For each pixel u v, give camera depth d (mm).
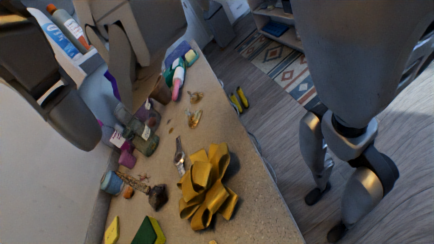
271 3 1886
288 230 186
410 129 662
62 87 80
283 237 185
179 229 296
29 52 51
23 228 293
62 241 353
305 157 555
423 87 708
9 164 321
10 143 340
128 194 466
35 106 60
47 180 394
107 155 690
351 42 149
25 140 377
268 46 2119
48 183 393
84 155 576
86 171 551
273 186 231
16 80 56
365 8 114
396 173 255
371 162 282
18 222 291
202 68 679
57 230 356
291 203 962
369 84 164
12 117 368
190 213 279
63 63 419
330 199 822
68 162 495
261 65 1980
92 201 514
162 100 689
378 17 108
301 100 1322
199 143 405
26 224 300
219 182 254
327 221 774
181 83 710
